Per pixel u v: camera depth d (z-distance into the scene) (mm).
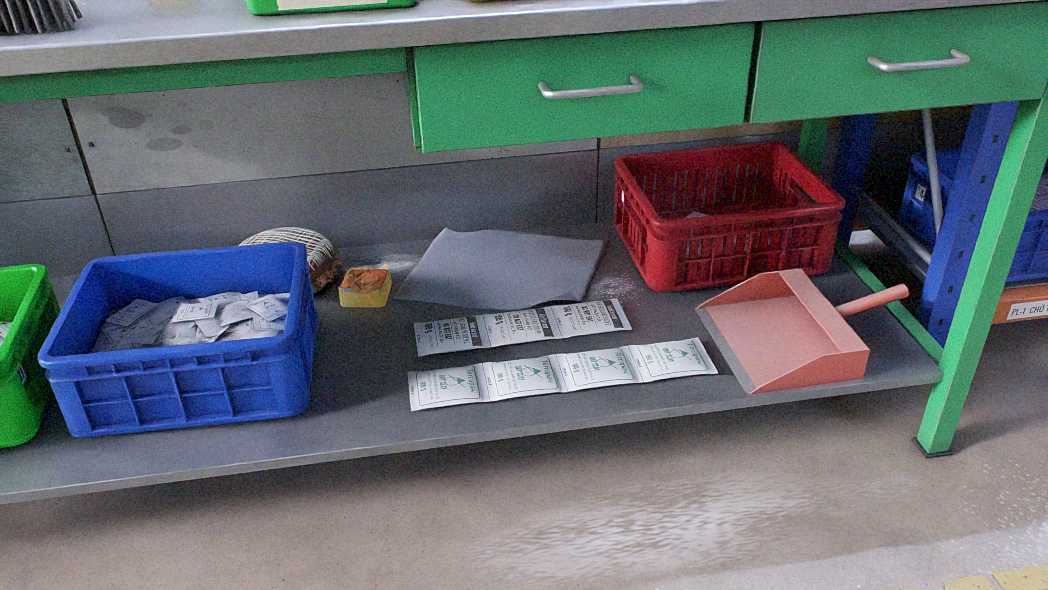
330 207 1830
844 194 1965
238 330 1461
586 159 1866
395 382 1468
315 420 1394
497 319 1587
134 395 1334
